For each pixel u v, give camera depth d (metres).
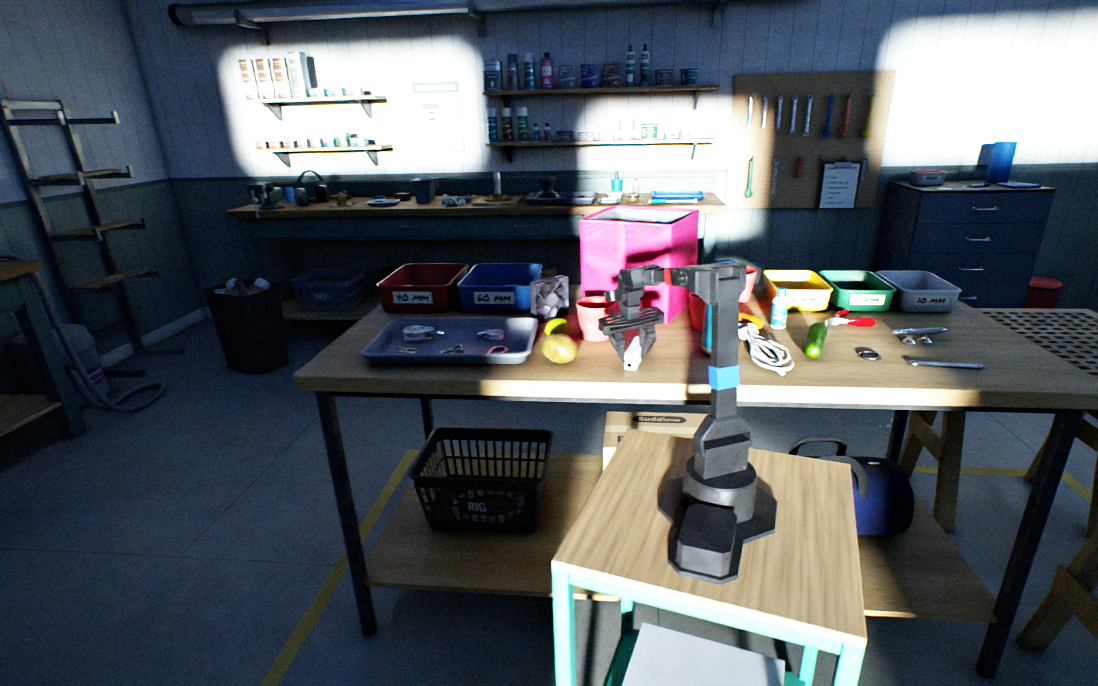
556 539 1.856
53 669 1.701
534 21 3.638
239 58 3.891
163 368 3.718
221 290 3.535
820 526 1.056
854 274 1.921
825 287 1.791
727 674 1.343
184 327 4.400
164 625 1.832
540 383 1.369
